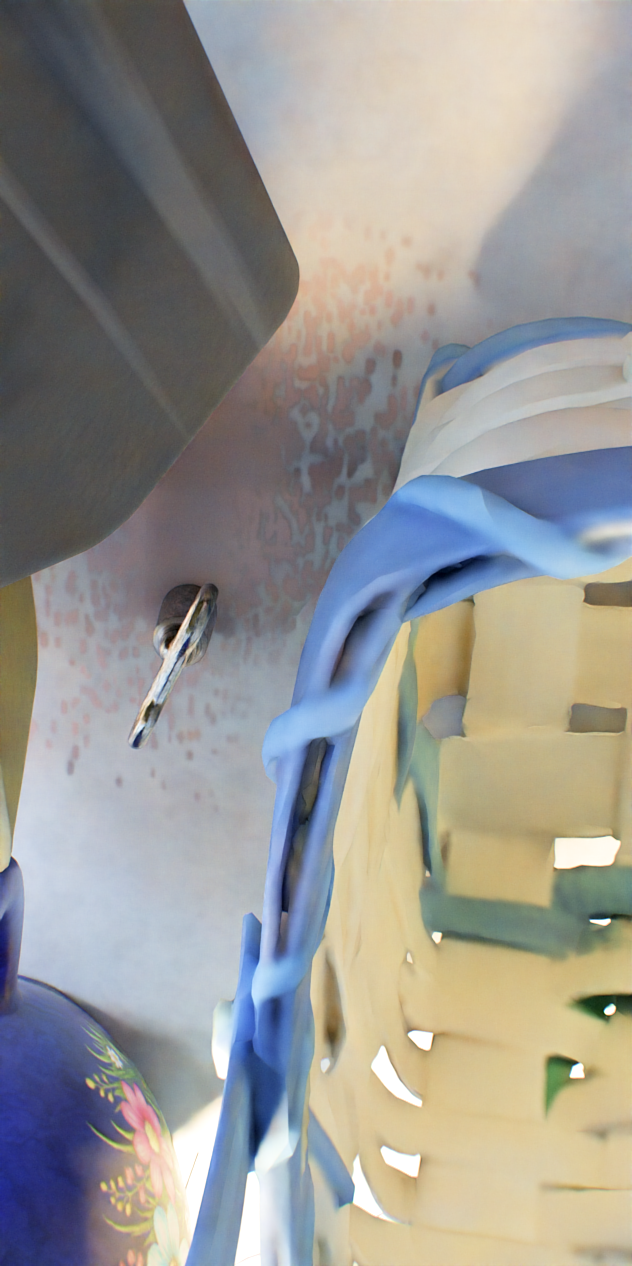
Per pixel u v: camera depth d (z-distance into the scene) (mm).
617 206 293
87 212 53
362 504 318
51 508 60
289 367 309
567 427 210
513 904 327
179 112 53
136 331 58
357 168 294
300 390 310
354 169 294
